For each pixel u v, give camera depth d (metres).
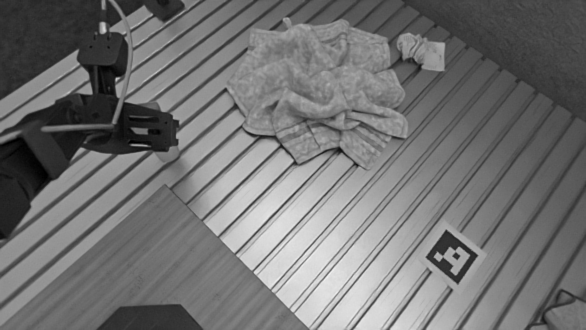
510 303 0.571
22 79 1.523
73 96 0.377
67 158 0.318
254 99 0.670
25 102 0.672
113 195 0.607
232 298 0.541
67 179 0.615
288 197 0.616
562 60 0.751
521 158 0.660
